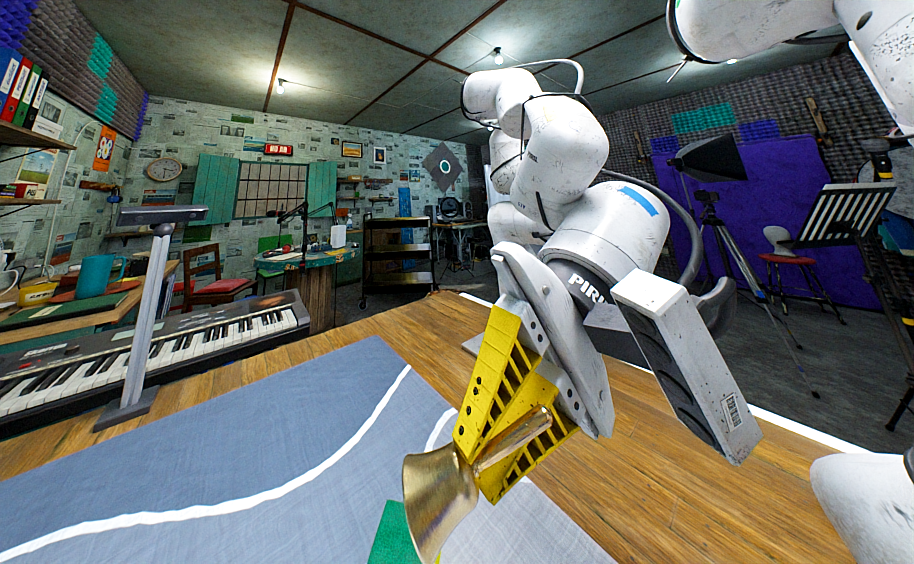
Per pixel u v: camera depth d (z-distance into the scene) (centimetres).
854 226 102.1
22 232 145.4
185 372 68.7
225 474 30.0
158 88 273.2
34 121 115.0
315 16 176.9
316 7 168.9
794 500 25.5
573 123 24.7
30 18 130.1
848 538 9.5
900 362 162.2
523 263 16.6
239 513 26.1
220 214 294.6
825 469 10.2
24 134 112.4
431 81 281.3
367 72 256.3
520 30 200.3
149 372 65.0
